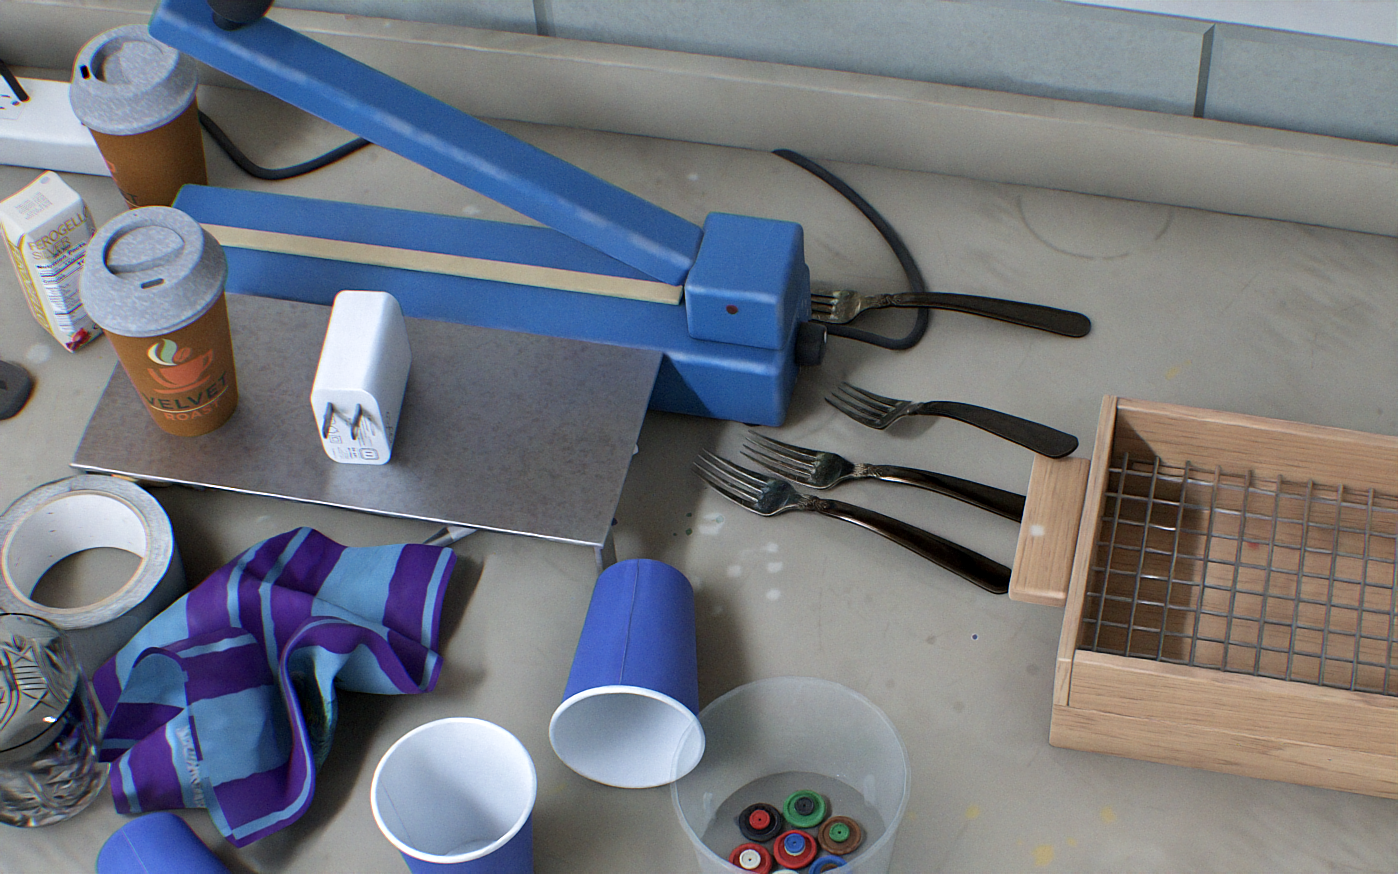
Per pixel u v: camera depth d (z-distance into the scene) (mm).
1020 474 1430
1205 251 1524
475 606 1385
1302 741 1279
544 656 1366
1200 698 1265
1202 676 1254
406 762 1229
